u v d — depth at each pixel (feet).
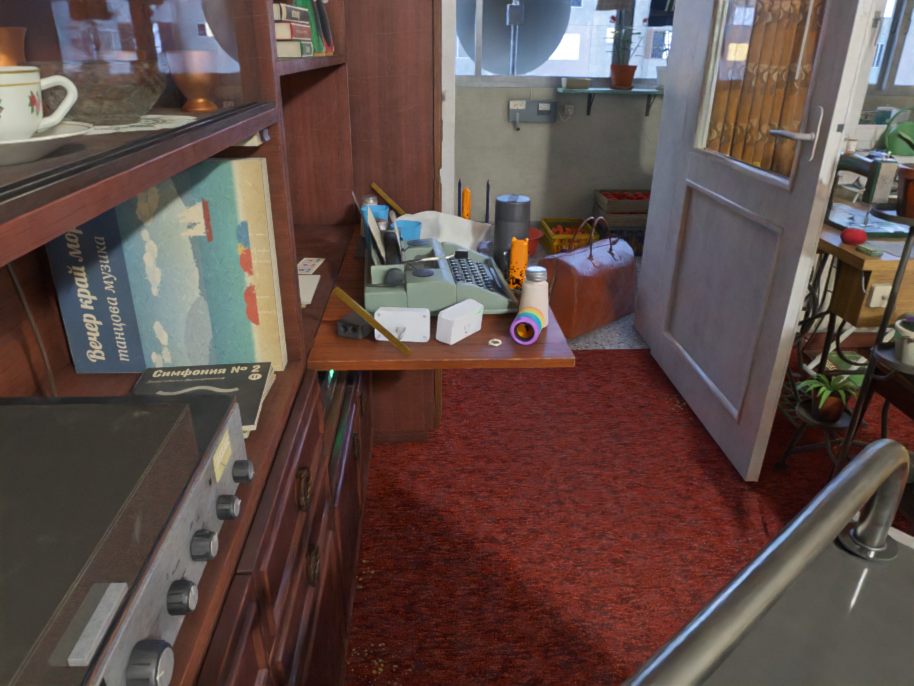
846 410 5.548
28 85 1.410
